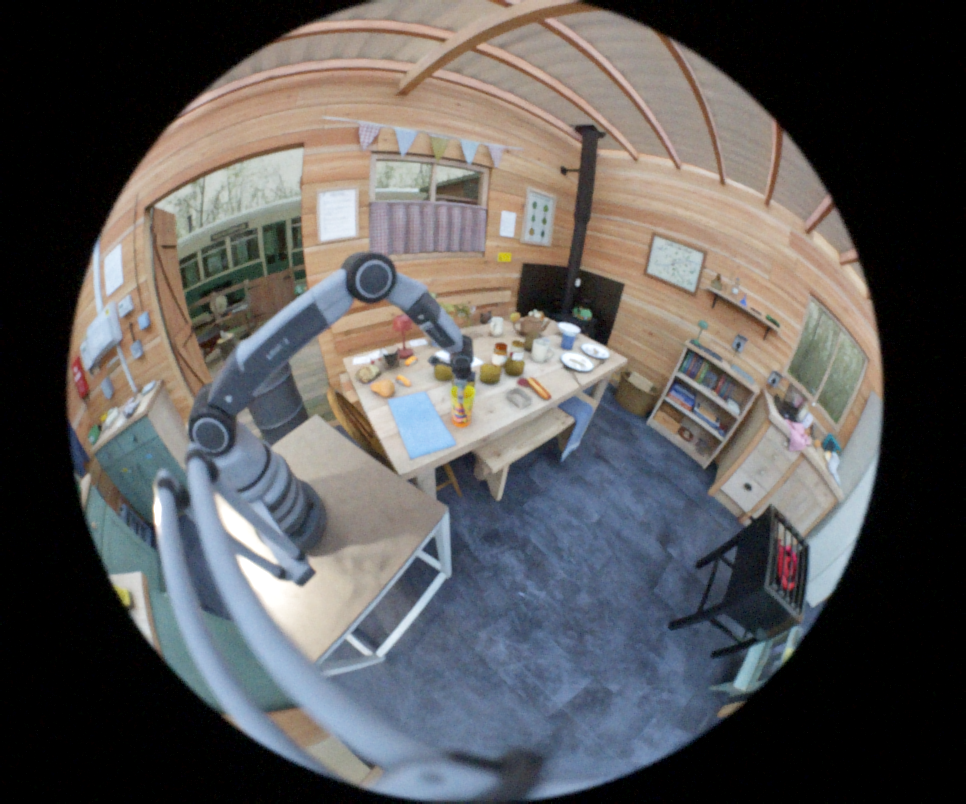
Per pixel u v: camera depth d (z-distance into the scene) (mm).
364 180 974
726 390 1378
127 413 338
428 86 674
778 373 905
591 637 732
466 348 546
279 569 208
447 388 1014
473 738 300
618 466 1650
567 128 1192
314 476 577
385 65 387
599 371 1239
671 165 1044
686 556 996
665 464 1653
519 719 393
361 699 411
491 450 1169
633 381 2143
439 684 560
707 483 1451
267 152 532
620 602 864
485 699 502
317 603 321
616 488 1491
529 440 1236
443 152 1067
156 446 549
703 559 884
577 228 1769
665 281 1670
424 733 306
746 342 1194
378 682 517
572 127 1206
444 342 505
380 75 479
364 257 296
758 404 1130
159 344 584
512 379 1103
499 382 1076
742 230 840
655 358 2040
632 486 1498
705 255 1245
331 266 1178
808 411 685
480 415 896
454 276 1722
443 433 802
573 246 1883
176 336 772
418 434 790
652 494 1429
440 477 1525
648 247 1677
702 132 398
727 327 1321
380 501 553
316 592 340
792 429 680
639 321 2063
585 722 308
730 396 1433
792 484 637
